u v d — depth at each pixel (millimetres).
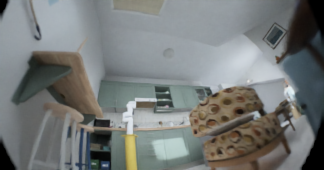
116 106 2343
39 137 362
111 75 3267
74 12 908
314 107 182
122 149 1590
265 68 3205
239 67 3783
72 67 611
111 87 2633
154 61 3068
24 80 388
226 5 1354
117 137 1703
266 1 987
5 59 232
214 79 4183
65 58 546
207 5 1444
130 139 1444
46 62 528
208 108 757
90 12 1347
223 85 4432
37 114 506
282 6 909
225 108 658
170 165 1578
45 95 624
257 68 3580
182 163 1636
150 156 1622
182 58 3105
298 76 282
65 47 896
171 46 2738
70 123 751
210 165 725
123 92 2639
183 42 2677
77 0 884
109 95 2476
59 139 751
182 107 2783
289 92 1719
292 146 433
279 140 437
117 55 2726
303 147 285
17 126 295
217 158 661
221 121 643
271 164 427
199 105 850
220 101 703
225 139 641
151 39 2510
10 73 276
